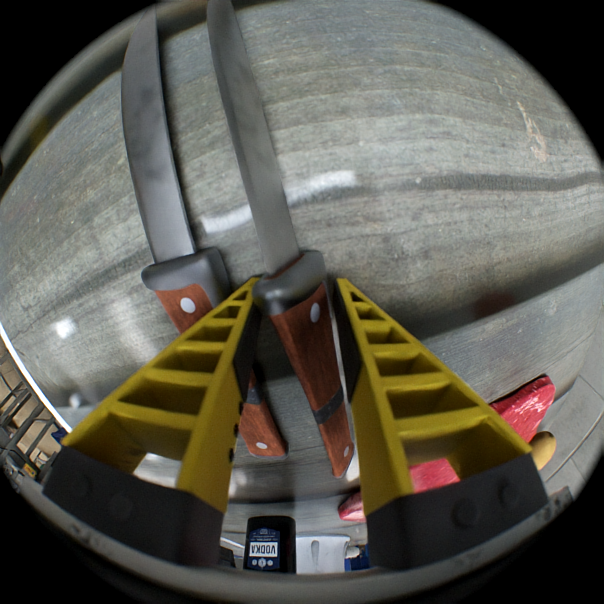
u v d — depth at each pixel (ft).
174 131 0.239
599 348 0.748
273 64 0.204
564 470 0.905
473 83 0.193
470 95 0.205
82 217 0.275
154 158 0.228
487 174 0.261
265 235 0.221
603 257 0.299
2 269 0.290
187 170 0.265
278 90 0.223
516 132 0.219
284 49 0.193
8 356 3.092
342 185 0.281
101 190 0.262
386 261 0.325
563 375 0.486
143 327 0.364
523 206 0.276
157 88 0.182
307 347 0.277
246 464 0.543
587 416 0.796
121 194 0.269
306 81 0.218
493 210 0.285
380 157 0.263
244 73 0.176
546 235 0.294
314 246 0.315
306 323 0.269
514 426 0.471
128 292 0.336
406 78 0.207
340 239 0.311
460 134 0.238
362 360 0.173
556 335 0.402
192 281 0.276
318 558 0.818
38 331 0.368
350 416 0.459
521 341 0.399
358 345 0.188
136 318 0.356
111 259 0.310
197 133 0.244
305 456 0.524
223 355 0.174
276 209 0.239
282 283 0.217
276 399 0.432
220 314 0.236
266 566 0.528
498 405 0.458
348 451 0.442
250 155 0.196
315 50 0.194
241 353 0.190
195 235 0.304
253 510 0.723
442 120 0.232
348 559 2.804
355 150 0.260
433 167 0.265
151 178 0.240
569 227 0.280
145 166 0.232
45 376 0.435
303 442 0.495
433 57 0.183
